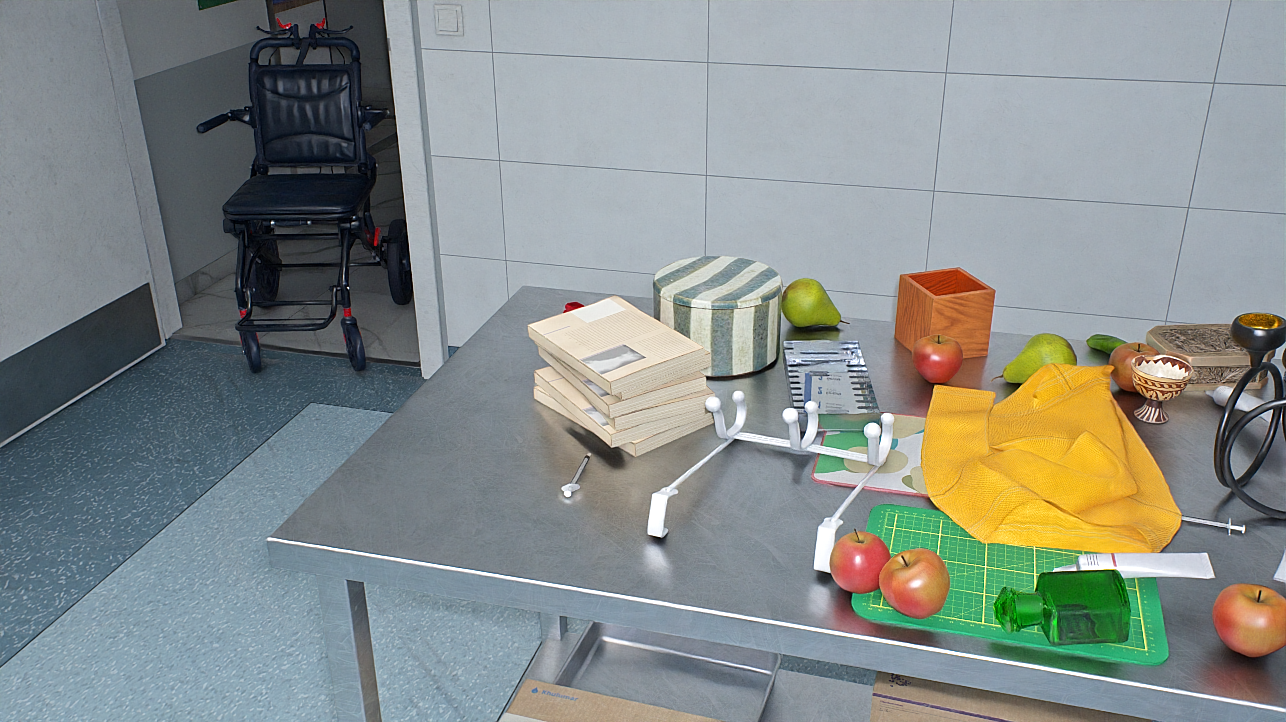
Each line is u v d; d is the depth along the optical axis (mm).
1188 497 1412
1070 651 1162
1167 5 2769
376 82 7158
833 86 3050
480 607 2709
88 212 3603
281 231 4925
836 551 1232
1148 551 1306
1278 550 1314
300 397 3666
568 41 3193
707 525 1367
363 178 3968
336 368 3849
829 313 1848
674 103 3184
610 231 3392
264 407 3609
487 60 3279
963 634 1187
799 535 1347
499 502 1416
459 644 2593
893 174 3102
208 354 3956
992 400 1634
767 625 1211
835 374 1711
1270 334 1333
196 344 4029
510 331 1868
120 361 3807
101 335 3713
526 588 1279
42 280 3462
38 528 3028
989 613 1213
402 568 1316
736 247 3307
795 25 3013
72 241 3555
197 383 3761
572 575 1282
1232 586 1155
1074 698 1147
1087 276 3076
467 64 3300
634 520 1378
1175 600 1235
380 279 4553
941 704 1826
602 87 3220
